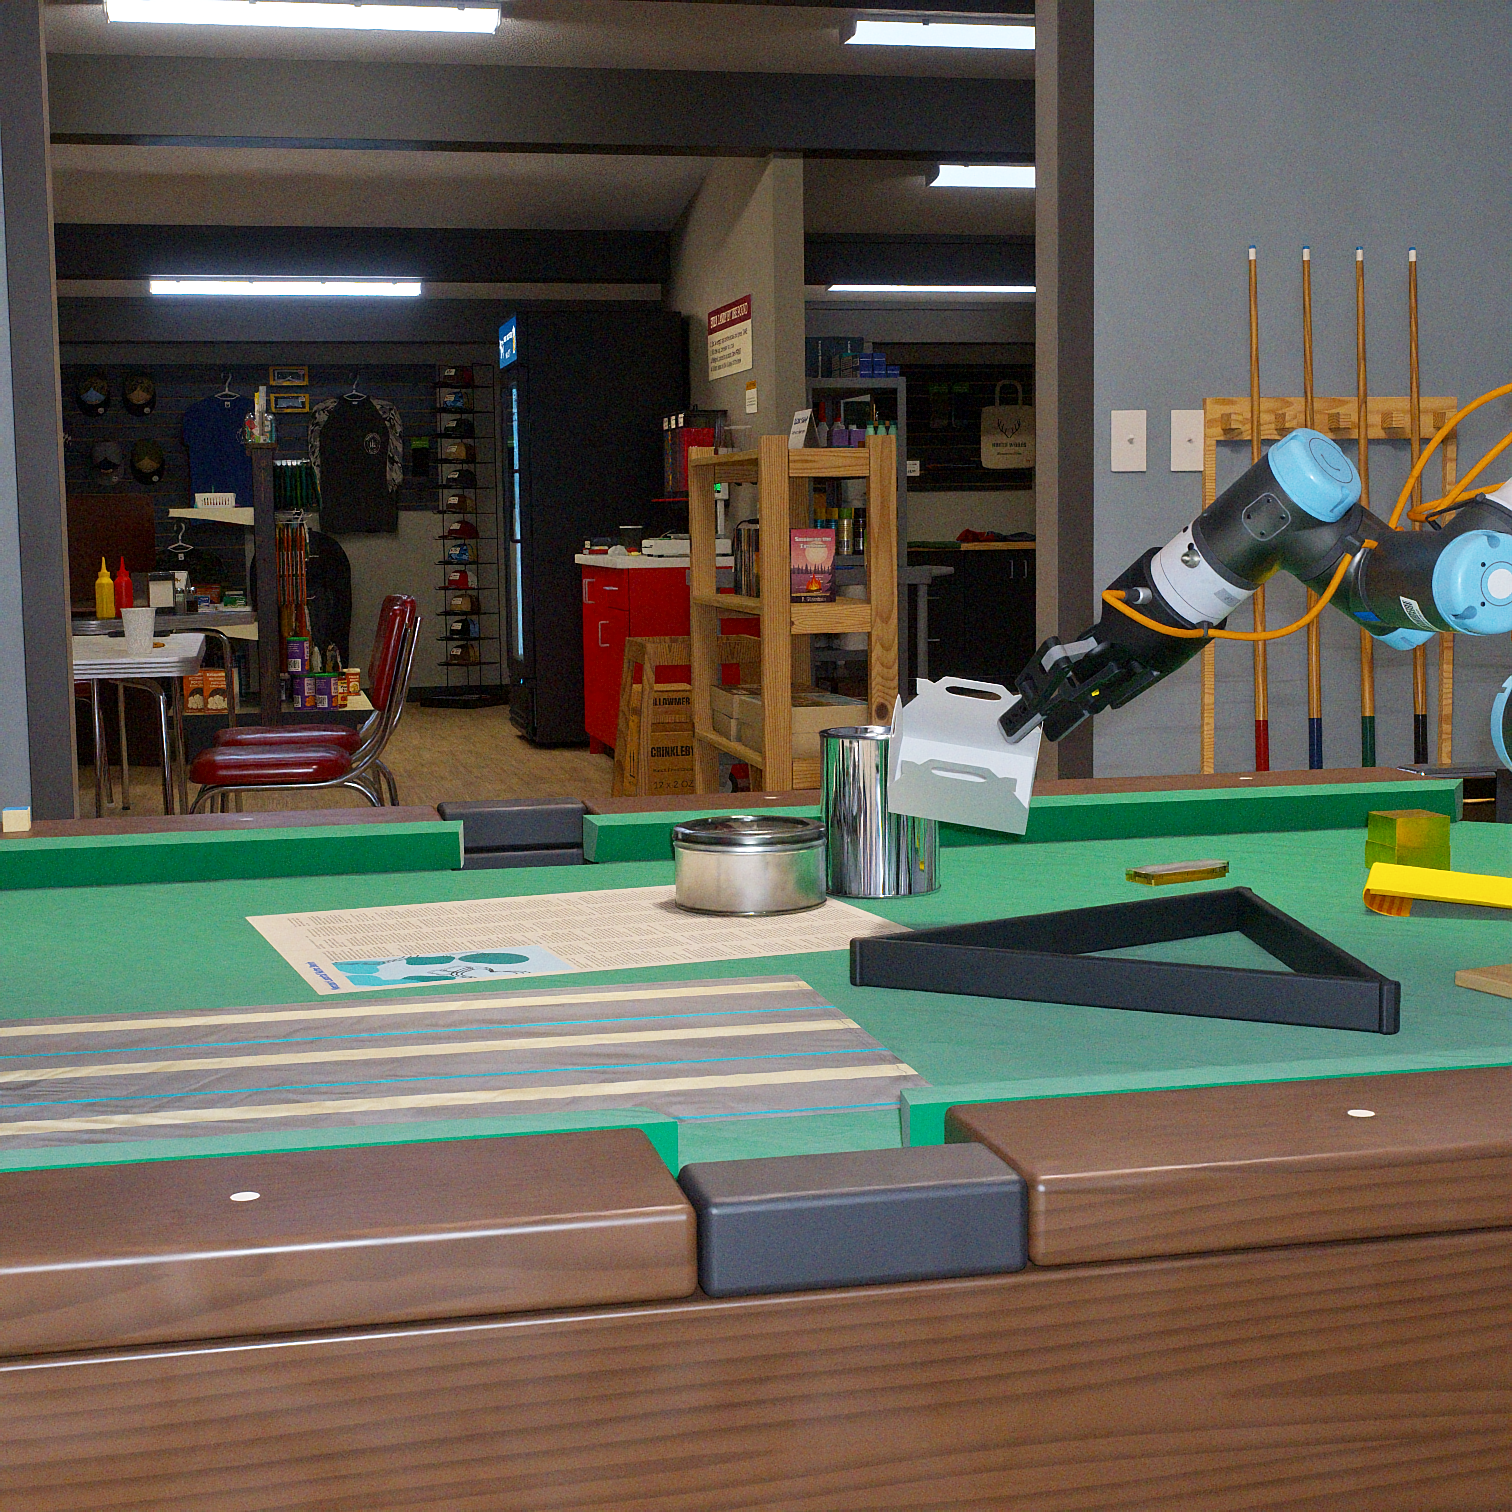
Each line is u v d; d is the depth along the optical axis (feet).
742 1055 4.402
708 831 5.967
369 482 43.276
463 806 7.166
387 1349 2.949
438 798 29.028
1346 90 14.347
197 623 26.188
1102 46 13.985
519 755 34.102
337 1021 4.749
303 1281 2.917
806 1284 3.056
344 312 39.613
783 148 28.911
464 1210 3.015
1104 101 14.021
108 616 25.533
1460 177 14.566
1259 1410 3.223
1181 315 14.259
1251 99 14.220
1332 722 14.740
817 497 43.879
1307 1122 3.387
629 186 33.757
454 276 35.655
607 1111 3.548
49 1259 2.854
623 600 30.235
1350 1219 3.224
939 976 4.946
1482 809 7.953
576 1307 3.023
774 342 29.441
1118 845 7.089
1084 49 13.946
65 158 31.255
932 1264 3.090
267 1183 3.150
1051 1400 3.153
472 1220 2.974
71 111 27.034
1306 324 14.354
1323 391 14.508
